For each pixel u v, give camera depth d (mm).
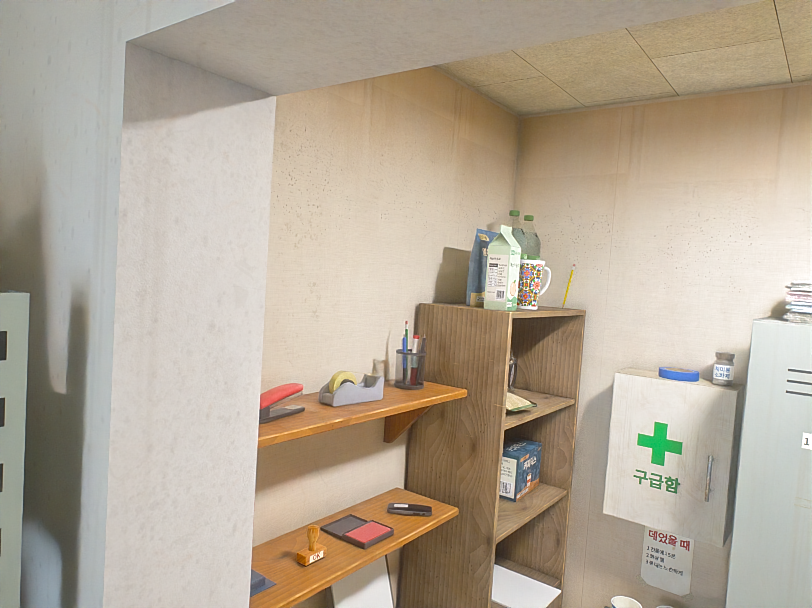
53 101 529
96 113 481
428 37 407
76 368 503
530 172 2138
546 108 2056
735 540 1379
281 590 1134
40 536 548
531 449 1959
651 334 1886
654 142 1879
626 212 1932
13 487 442
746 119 1725
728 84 1705
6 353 431
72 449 508
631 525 1925
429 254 1764
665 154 1859
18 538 448
